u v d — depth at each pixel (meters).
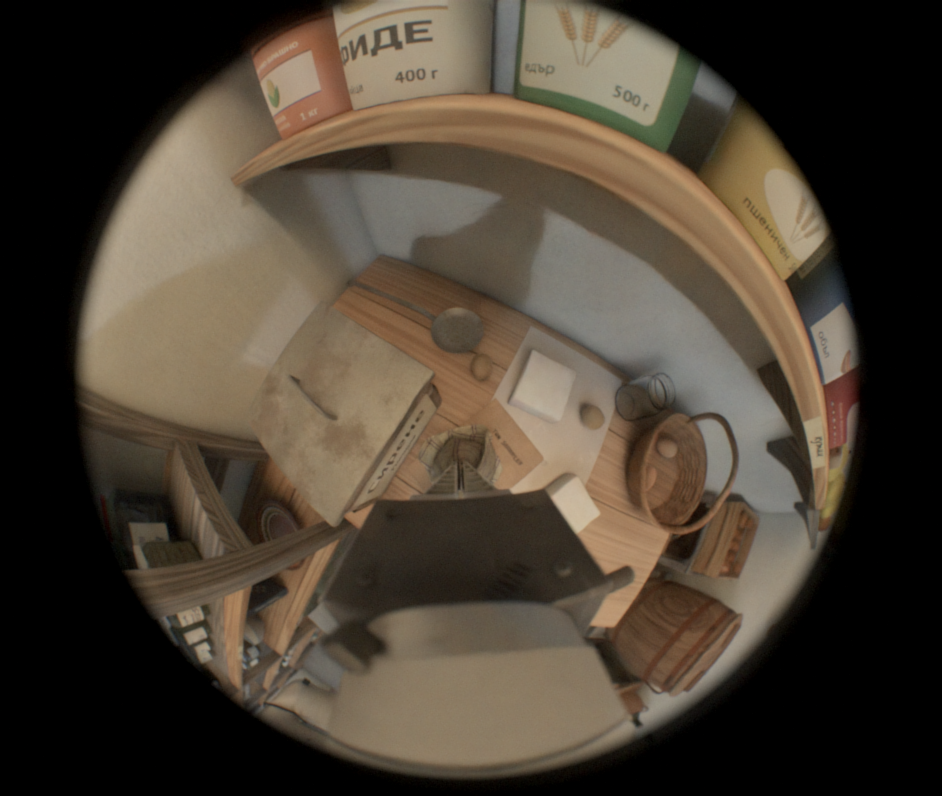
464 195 0.290
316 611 0.280
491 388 0.434
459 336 0.466
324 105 0.074
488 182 0.250
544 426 0.409
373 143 0.069
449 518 0.091
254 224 0.212
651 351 0.345
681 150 0.069
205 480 0.172
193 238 0.113
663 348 0.317
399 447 0.314
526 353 0.454
